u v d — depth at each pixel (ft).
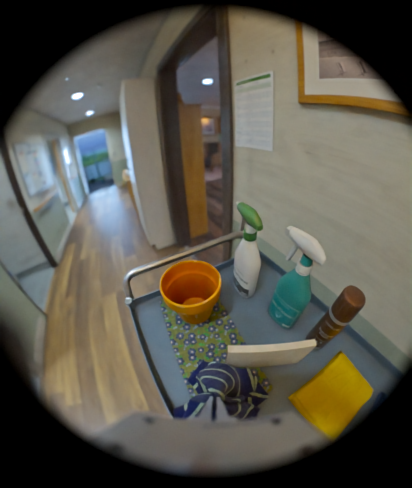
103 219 10.068
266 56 1.082
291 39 0.766
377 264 1.010
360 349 0.930
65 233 8.194
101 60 3.140
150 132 4.678
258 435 0.165
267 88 1.315
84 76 3.758
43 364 2.597
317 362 0.962
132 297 1.548
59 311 4.259
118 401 2.411
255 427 0.196
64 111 6.632
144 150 4.908
